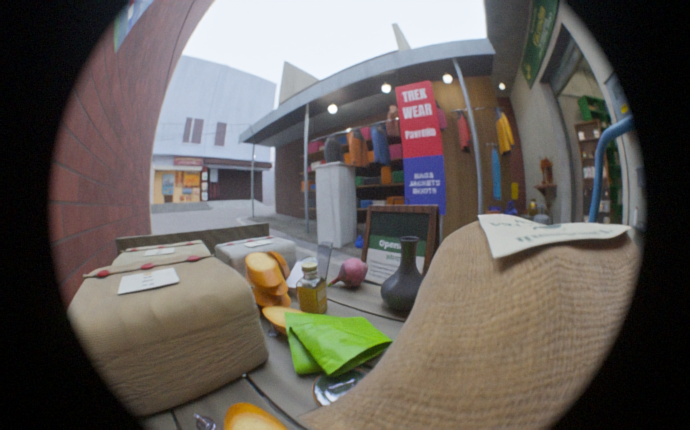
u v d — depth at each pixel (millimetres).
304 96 3107
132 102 363
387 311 325
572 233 65
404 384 64
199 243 380
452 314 90
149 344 58
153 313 77
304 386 147
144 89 481
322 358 163
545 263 61
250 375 148
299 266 463
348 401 72
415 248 325
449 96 2262
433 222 885
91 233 139
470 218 2266
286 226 3888
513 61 1612
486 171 2085
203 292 132
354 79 2458
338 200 2689
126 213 525
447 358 68
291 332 209
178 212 4803
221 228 550
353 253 2545
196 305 116
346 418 60
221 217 4612
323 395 131
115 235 335
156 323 74
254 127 4271
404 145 2162
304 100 3107
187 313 105
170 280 122
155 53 378
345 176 2803
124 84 204
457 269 124
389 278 347
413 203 2146
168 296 100
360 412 62
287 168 5765
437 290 114
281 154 5951
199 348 102
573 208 1166
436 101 2223
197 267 181
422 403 52
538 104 1526
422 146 2032
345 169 2803
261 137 4863
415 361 74
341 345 179
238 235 606
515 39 1109
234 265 387
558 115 1175
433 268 149
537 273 63
